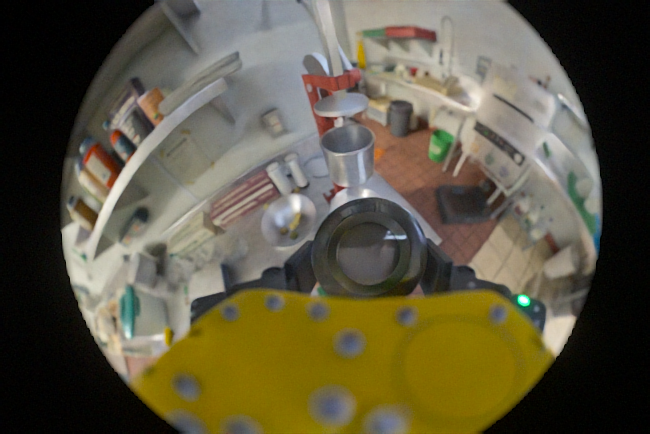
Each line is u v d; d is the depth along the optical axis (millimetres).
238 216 664
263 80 470
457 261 1130
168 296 511
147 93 150
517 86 386
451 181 1593
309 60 224
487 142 948
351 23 1767
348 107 221
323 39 148
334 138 367
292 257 87
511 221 1113
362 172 332
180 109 214
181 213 657
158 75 206
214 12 156
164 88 228
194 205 682
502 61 510
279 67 457
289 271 80
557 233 576
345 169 320
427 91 1201
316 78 225
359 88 2413
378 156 2021
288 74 496
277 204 620
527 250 869
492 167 1013
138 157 200
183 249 594
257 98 515
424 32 898
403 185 1700
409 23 1061
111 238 350
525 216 840
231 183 709
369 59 2242
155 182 460
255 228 647
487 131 888
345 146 397
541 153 542
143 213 469
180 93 193
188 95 209
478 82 955
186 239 570
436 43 1041
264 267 542
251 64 397
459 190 1432
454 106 1041
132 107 171
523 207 838
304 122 705
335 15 1656
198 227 579
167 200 557
